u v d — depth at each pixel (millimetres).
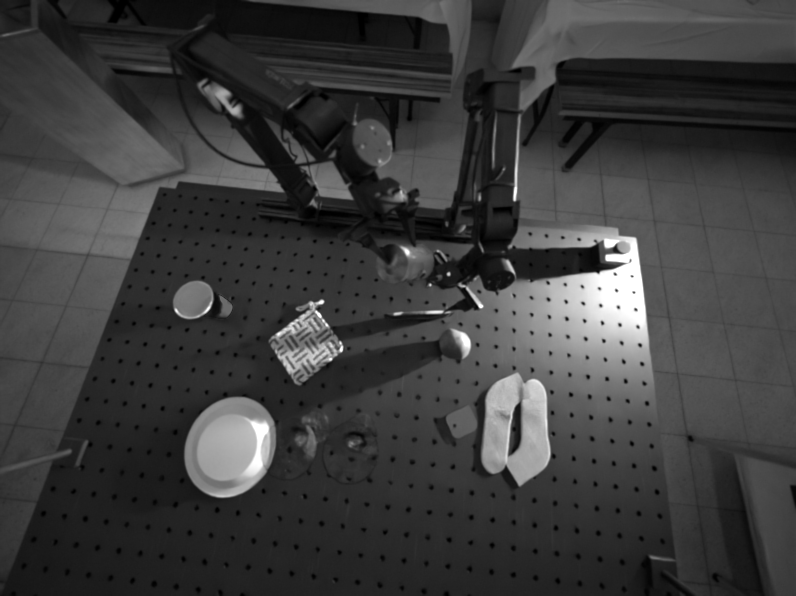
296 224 843
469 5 1224
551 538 642
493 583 619
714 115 1326
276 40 1418
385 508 654
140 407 705
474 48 2020
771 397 1414
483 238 509
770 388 1425
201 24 410
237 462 658
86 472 666
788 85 1381
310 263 811
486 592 615
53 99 1177
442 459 682
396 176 1729
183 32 1425
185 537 634
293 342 744
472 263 541
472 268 562
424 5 1185
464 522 649
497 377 734
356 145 367
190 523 642
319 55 1395
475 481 671
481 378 733
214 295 679
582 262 822
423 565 626
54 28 1059
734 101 1350
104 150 1433
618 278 811
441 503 658
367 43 2020
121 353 739
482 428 702
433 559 629
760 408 1399
